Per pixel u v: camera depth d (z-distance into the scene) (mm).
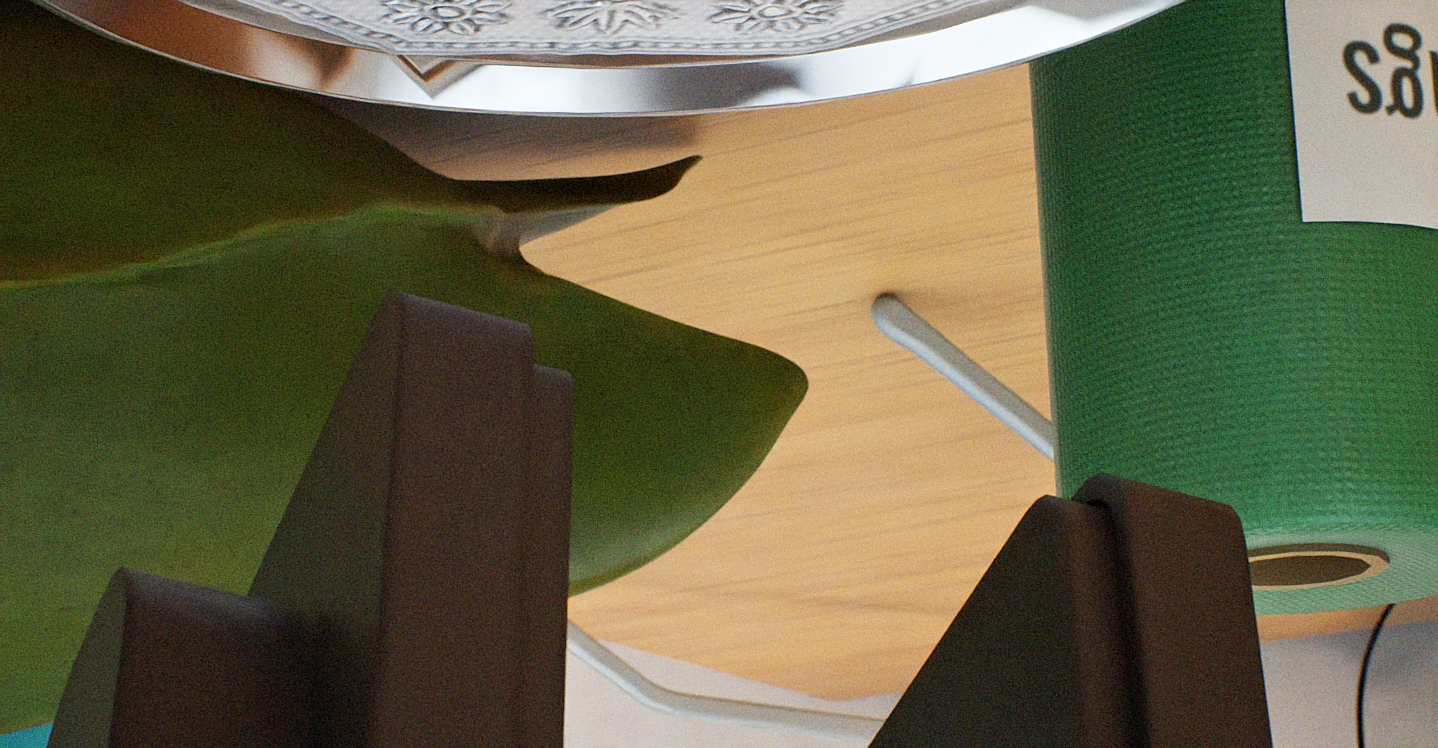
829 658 602
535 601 131
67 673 286
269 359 287
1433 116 249
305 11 215
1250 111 247
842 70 225
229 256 285
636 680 512
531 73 226
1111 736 137
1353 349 243
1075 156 255
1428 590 261
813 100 227
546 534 133
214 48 217
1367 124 247
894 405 448
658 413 308
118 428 277
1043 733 140
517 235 324
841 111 344
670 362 310
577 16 217
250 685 133
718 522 505
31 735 378
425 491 131
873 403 447
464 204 305
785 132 349
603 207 327
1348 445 241
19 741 379
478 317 138
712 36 221
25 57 279
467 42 221
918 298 404
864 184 365
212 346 283
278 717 133
